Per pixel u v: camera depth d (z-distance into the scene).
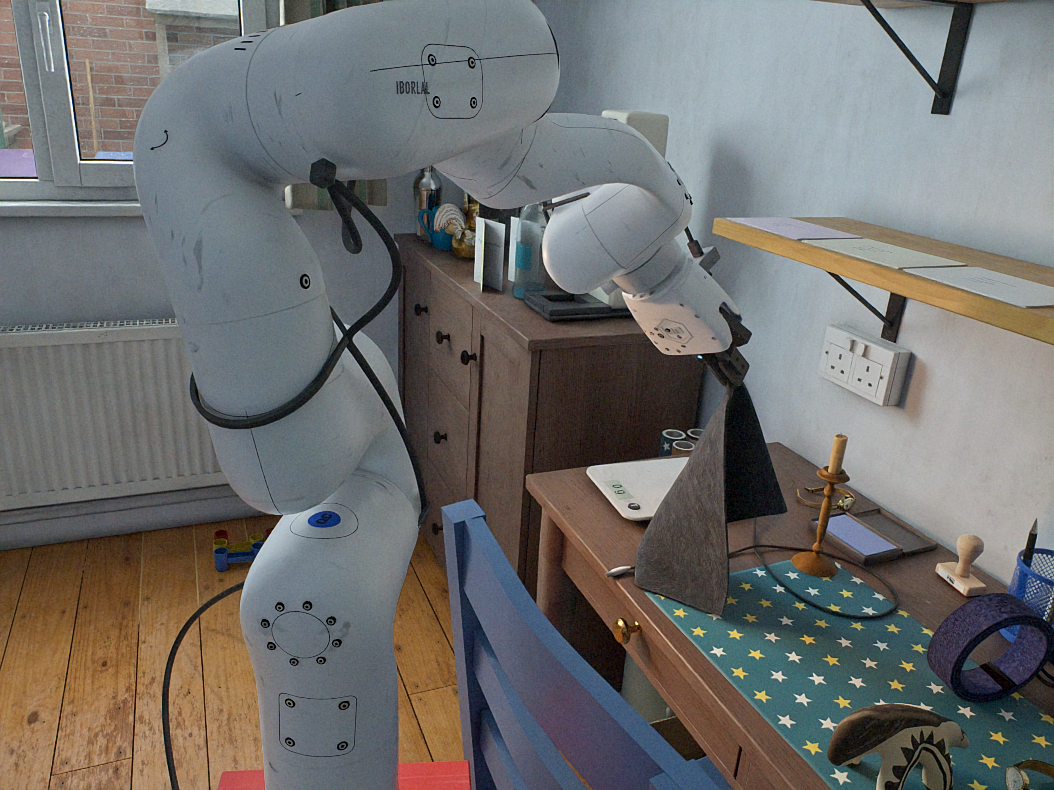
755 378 1.579
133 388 2.261
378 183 2.304
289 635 0.493
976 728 0.839
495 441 1.796
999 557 1.123
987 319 0.830
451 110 0.441
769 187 1.494
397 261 0.448
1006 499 1.105
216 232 0.432
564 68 2.224
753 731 0.817
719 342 0.867
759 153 1.512
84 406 2.224
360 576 0.502
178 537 2.478
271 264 0.440
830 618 1.001
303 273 0.454
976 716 0.855
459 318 1.934
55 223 2.128
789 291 1.469
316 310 0.465
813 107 1.375
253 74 0.428
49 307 2.192
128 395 2.257
